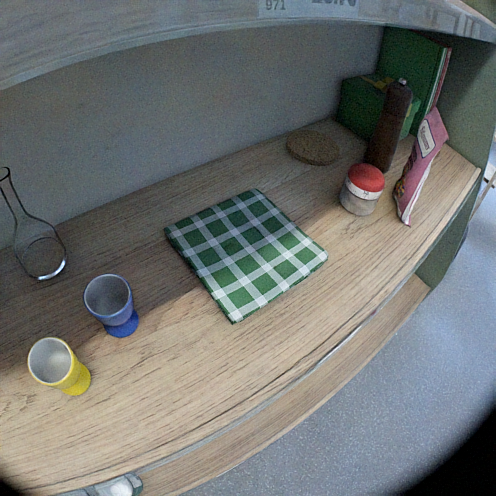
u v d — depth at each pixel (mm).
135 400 265
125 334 315
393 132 467
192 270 377
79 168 405
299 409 587
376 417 643
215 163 536
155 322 333
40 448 206
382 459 537
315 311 342
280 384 277
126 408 257
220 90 462
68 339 308
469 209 616
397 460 521
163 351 308
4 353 281
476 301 872
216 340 319
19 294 343
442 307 882
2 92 282
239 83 474
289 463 578
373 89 568
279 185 499
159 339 318
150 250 405
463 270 987
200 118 475
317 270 384
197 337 321
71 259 389
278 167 531
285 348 310
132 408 258
